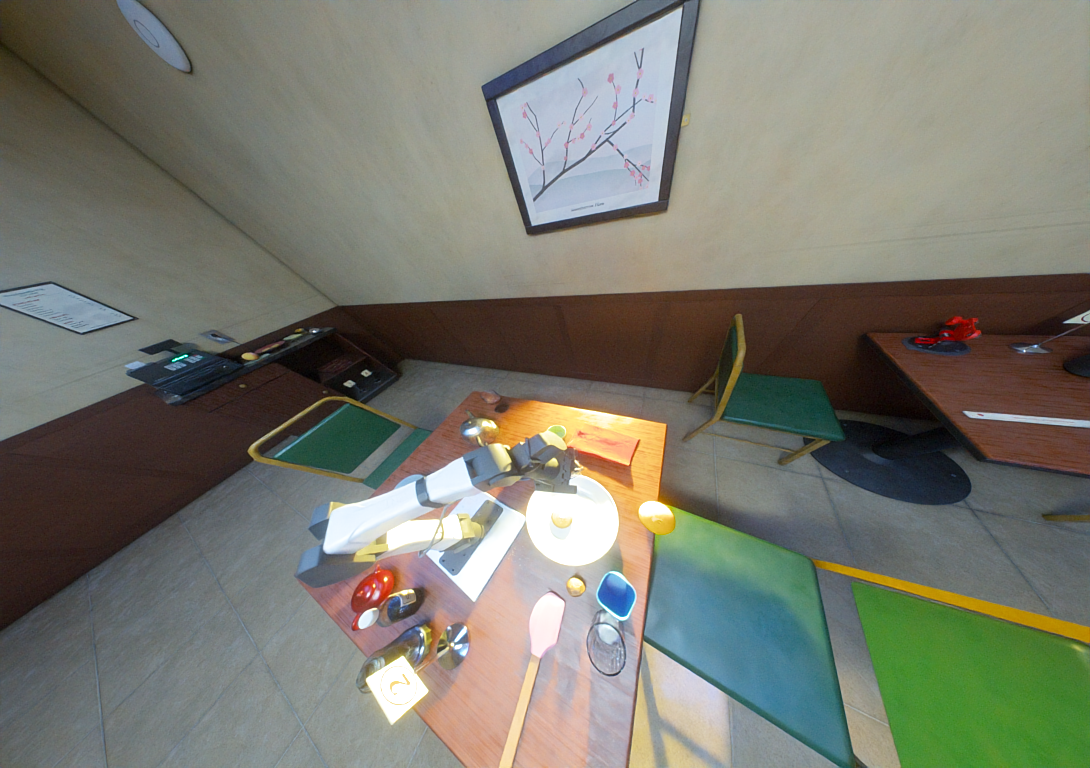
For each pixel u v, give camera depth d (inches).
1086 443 20.12
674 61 21.20
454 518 19.76
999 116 18.87
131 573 54.61
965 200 22.90
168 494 65.10
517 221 39.06
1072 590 28.56
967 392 25.55
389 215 46.30
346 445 41.44
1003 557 31.59
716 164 26.16
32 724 37.30
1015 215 22.72
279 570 48.65
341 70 29.51
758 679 19.44
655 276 39.64
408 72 27.71
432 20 23.82
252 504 63.78
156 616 46.27
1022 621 13.03
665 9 19.07
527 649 17.04
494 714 15.12
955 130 19.97
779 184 25.94
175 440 64.39
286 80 32.31
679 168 27.38
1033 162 20.09
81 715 37.01
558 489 17.60
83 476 54.44
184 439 65.64
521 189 34.24
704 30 19.71
